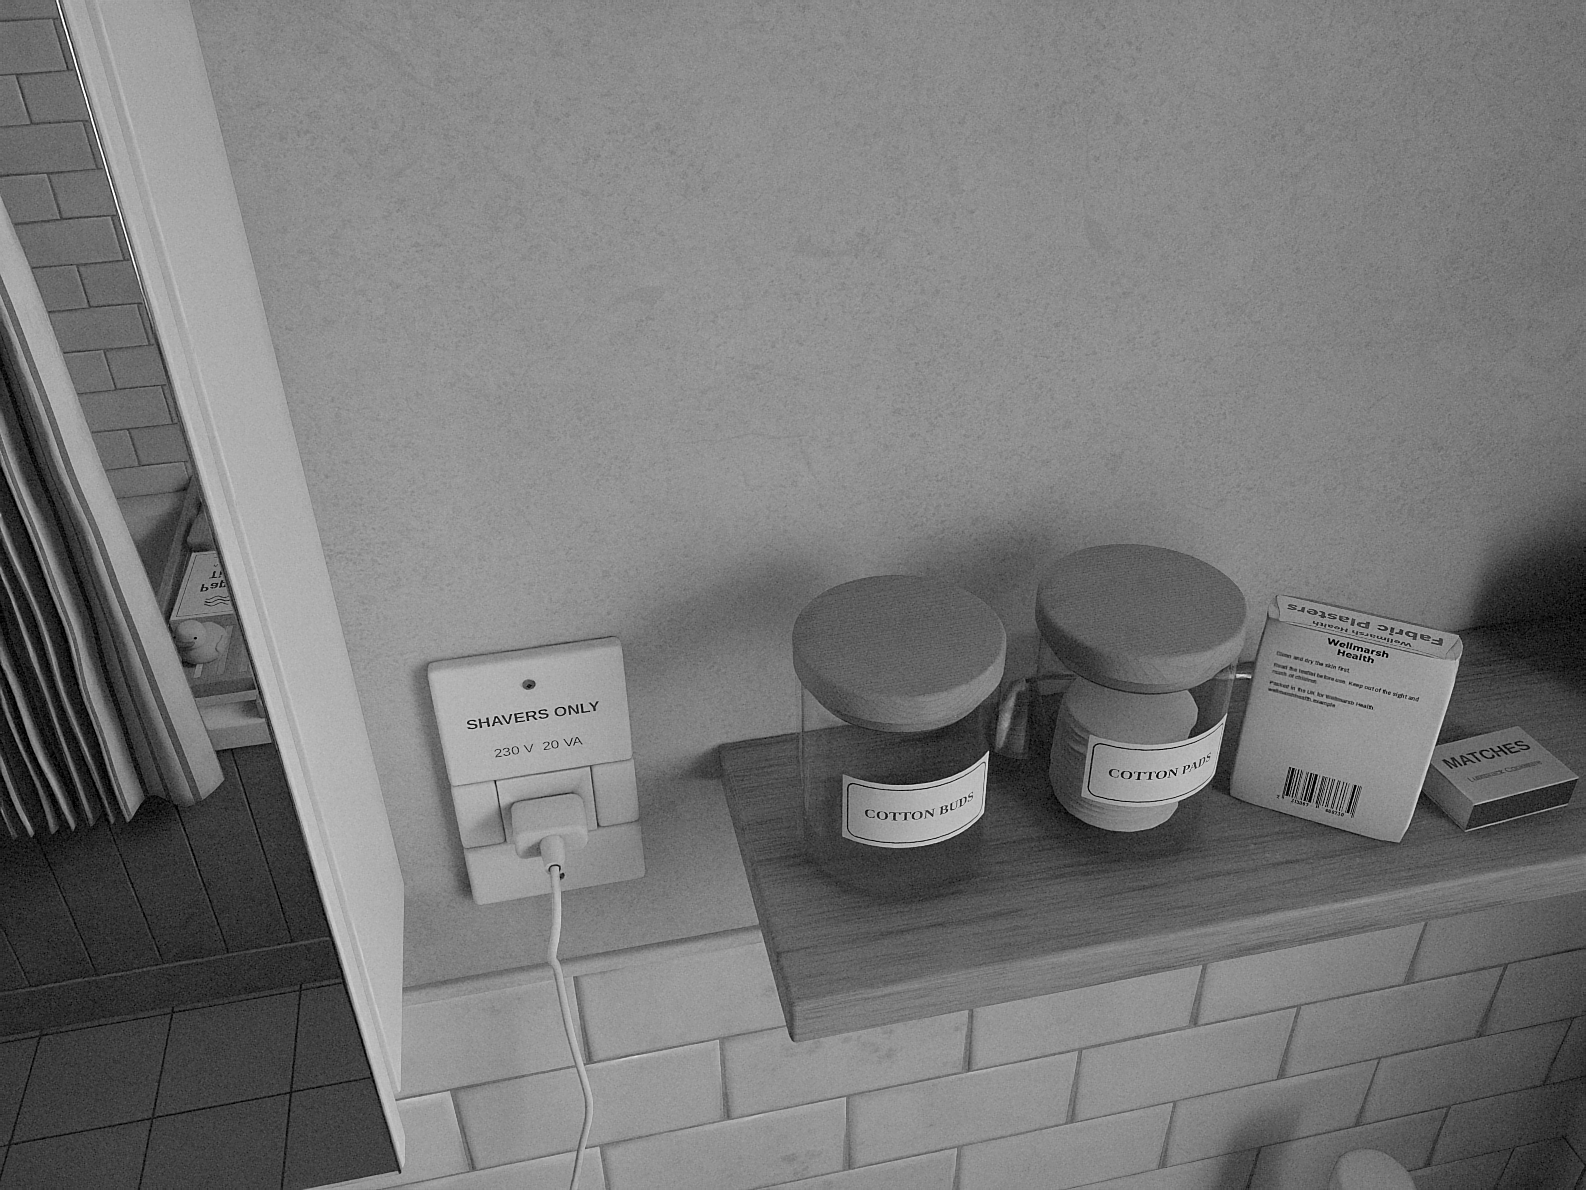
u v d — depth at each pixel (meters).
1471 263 0.618
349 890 0.526
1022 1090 0.881
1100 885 0.593
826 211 0.540
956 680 0.529
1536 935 0.910
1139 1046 0.883
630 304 0.544
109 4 0.353
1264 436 0.645
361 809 0.581
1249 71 0.546
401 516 0.573
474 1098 0.773
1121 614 0.564
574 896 0.711
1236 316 0.606
